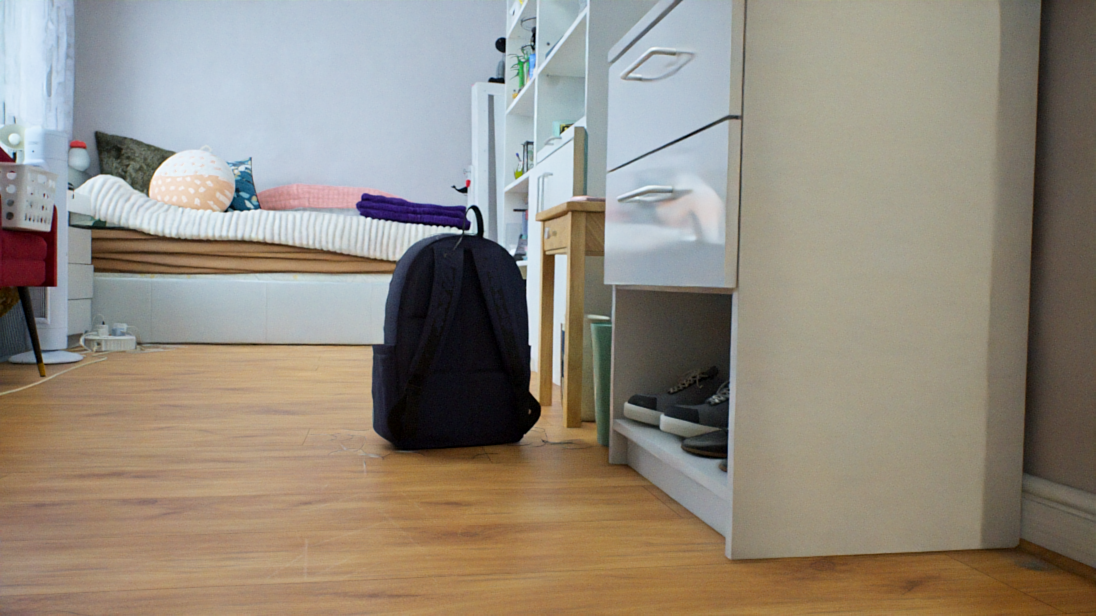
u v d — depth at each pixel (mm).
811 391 1051
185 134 4966
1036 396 1114
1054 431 1084
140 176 4708
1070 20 1068
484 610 867
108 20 4866
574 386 1960
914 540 1086
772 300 1037
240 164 4689
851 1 1043
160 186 4338
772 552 1049
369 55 5146
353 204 4769
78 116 4854
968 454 1096
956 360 1088
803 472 1053
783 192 1035
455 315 1690
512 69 3933
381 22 5152
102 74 4870
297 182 5093
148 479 1388
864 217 1056
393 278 1701
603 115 2398
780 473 1047
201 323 4035
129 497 1274
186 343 4036
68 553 1016
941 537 1093
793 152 1035
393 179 5199
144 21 4902
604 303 2418
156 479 1389
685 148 1163
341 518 1187
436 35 5216
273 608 861
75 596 882
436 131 5237
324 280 4186
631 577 974
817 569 1015
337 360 3431
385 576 960
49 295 3076
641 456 1493
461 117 5263
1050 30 1100
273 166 5064
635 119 1393
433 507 1254
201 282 4029
